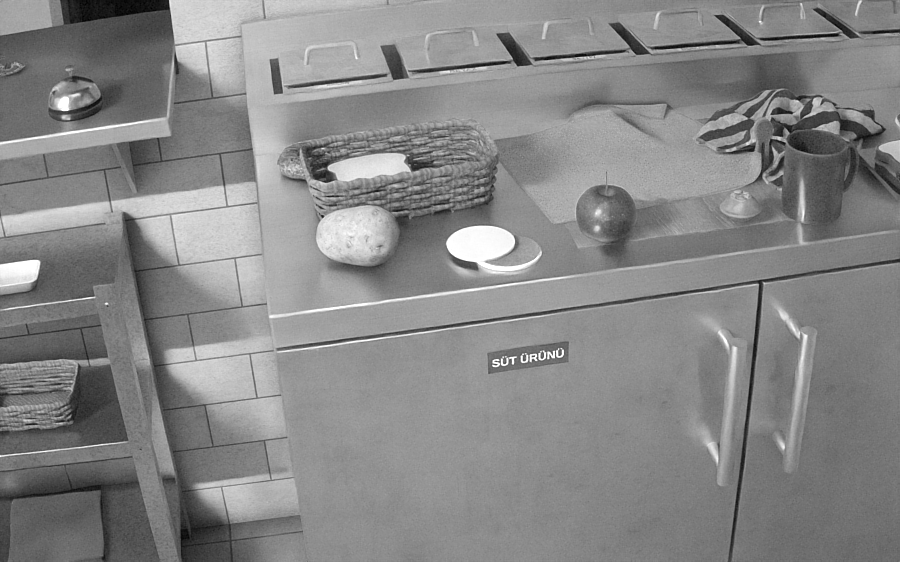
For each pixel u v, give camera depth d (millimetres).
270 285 1454
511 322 1457
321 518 1550
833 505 1720
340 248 1450
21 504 2235
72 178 2006
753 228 1521
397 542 1592
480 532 1610
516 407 1519
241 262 2143
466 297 1429
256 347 2231
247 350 2231
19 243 2010
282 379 1438
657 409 1564
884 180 1585
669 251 1481
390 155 1650
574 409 1538
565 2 2006
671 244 1495
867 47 1877
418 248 1515
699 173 1658
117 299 1850
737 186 1619
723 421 1528
